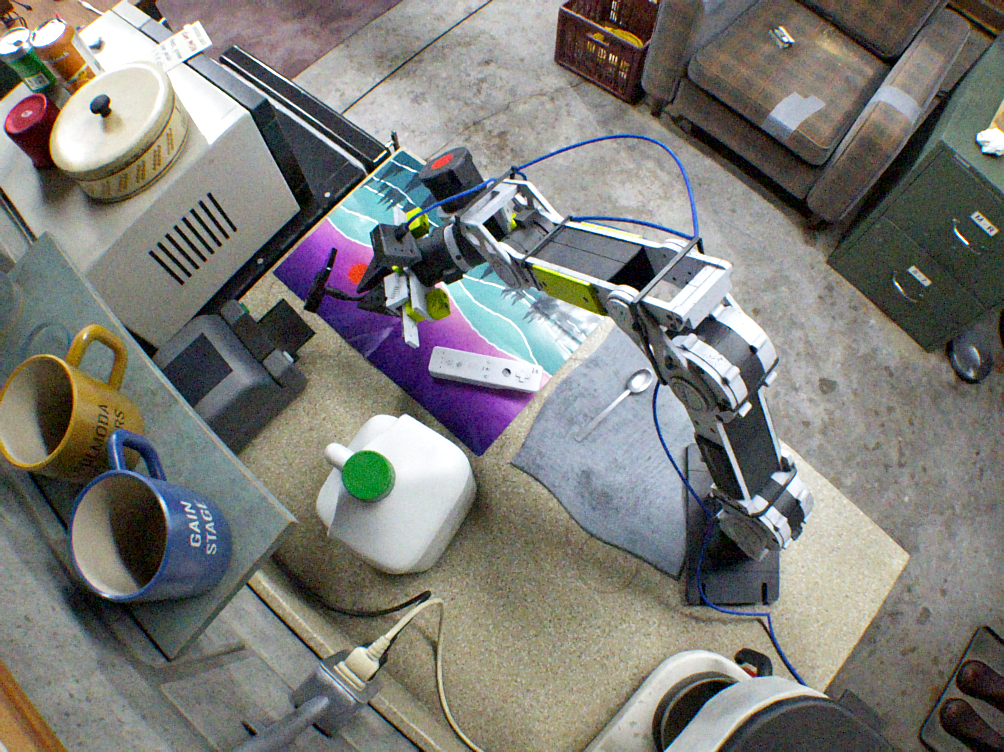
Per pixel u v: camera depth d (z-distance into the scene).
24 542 0.362
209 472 0.442
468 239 0.665
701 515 0.791
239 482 0.440
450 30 2.177
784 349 1.820
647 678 0.737
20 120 0.662
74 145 0.641
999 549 1.634
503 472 0.822
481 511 0.808
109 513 0.375
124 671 0.348
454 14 2.204
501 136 2.028
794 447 1.737
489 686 0.747
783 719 0.430
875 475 1.710
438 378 0.856
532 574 0.786
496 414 0.842
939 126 1.352
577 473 0.820
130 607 0.413
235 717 0.417
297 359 0.835
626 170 1.991
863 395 1.779
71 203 0.708
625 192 1.967
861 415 1.762
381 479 0.564
